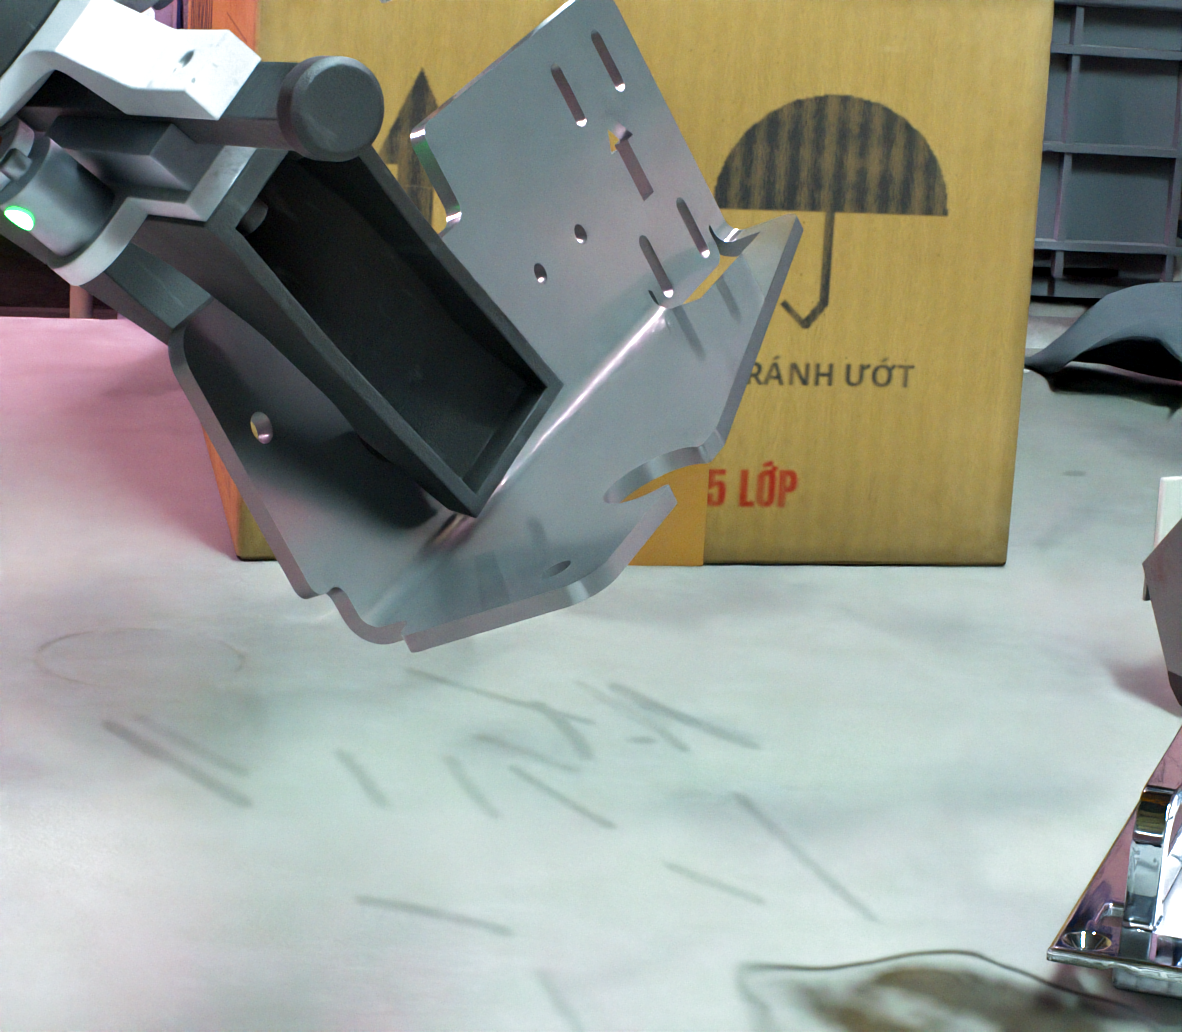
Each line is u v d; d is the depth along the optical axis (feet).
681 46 3.323
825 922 2.462
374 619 1.572
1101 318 4.489
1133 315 4.456
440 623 1.523
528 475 1.688
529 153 1.804
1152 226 5.248
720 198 3.374
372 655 3.080
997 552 3.531
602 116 1.881
